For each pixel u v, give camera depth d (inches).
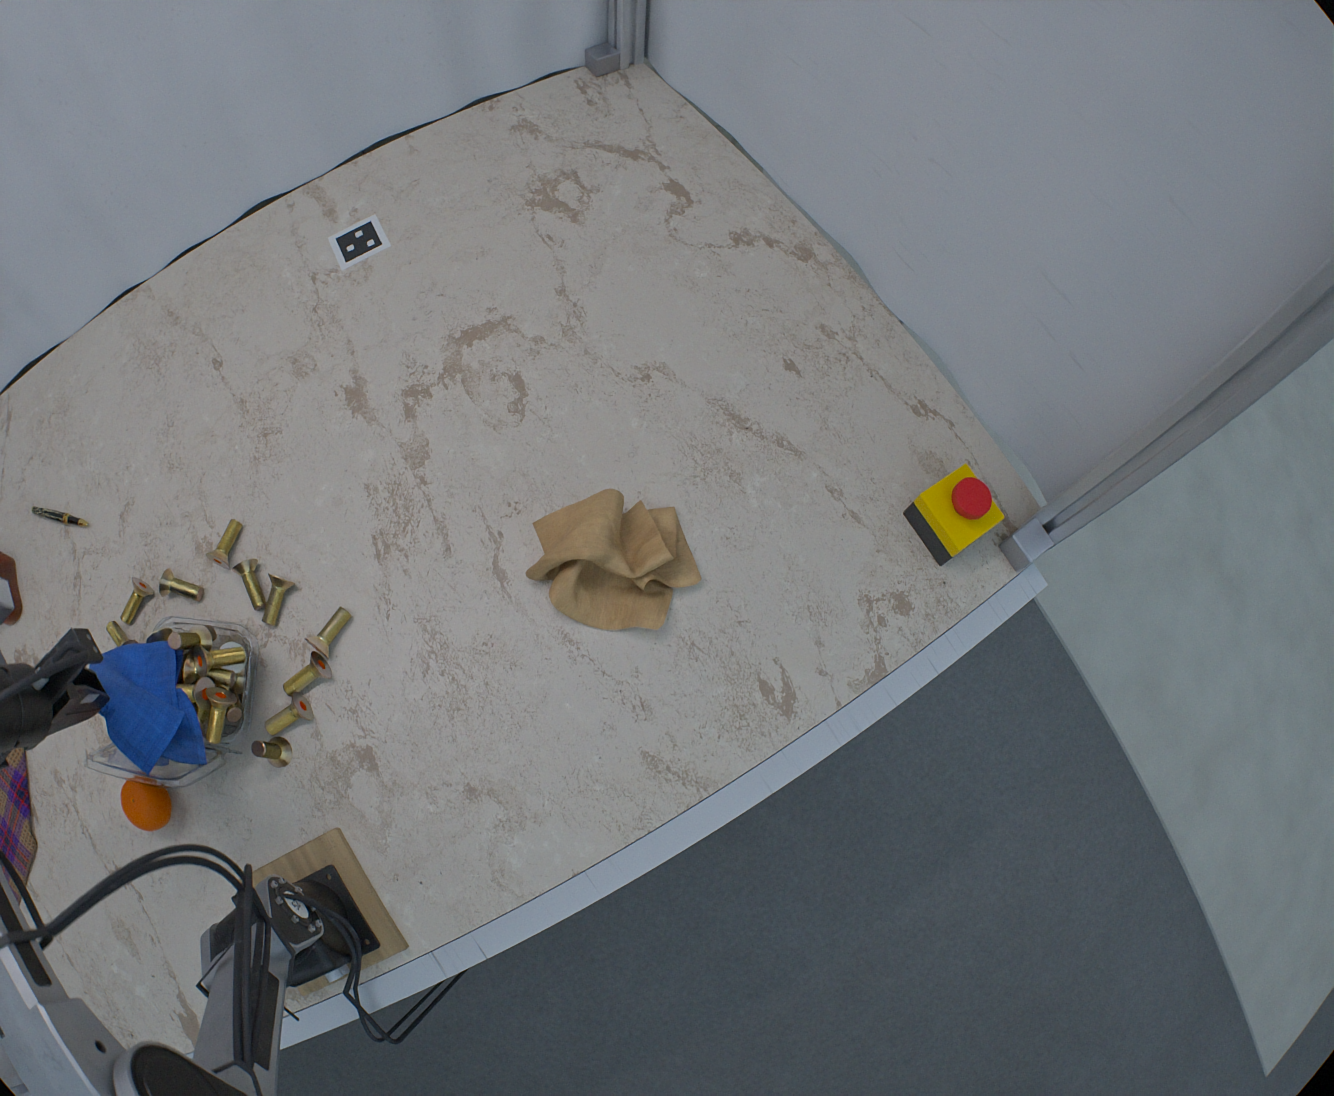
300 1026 22.12
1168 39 13.20
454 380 30.85
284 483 29.08
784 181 34.62
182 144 27.35
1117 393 23.51
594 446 30.11
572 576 26.79
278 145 31.37
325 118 31.86
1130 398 22.95
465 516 28.95
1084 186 19.55
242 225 33.68
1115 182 18.29
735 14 29.41
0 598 13.71
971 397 31.39
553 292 32.46
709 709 27.00
